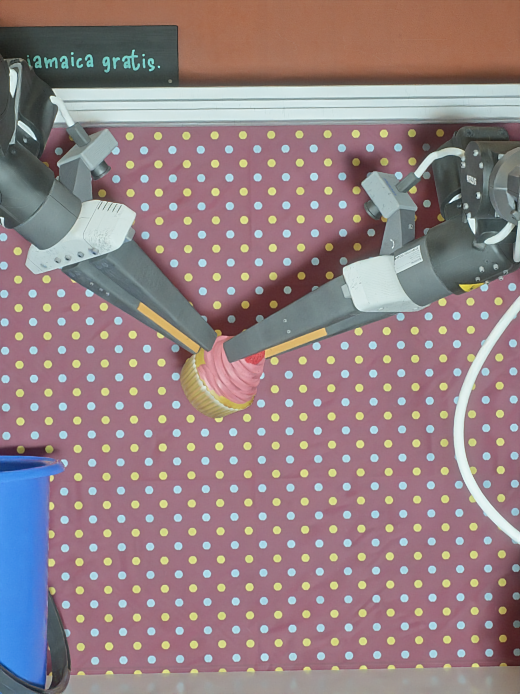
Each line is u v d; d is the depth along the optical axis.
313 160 1.823
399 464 1.828
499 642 1.833
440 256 1.165
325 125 1.823
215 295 1.821
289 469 1.824
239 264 1.821
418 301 1.193
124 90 1.777
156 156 1.818
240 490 1.823
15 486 1.427
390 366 1.827
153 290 1.213
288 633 1.826
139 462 1.819
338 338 1.825
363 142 1.824
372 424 1.827
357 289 1.168
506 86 1.789
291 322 1.218
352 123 1.813
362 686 1.737
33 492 1.452
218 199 1.820
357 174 1.824
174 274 1.819
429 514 1.829
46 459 1.559
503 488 1.832
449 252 1.161
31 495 1.449
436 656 1.831
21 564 1.438
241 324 1.822
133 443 1.819
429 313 1.828
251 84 2.787
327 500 1.826
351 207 1.824
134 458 1.819
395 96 1.785
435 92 1.786
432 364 1.828
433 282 1.177
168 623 1.822
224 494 1.822
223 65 2.786
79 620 1.819
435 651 1.831
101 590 1.819
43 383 1.816
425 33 2.794
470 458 1.830
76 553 1.818
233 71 2.786
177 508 1.821
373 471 1.827
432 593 1.830
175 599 1.822
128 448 1.819
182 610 1.822
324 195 1.823
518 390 1.831
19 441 1.815
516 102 1.798
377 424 1.827
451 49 2.796
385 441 1.827
